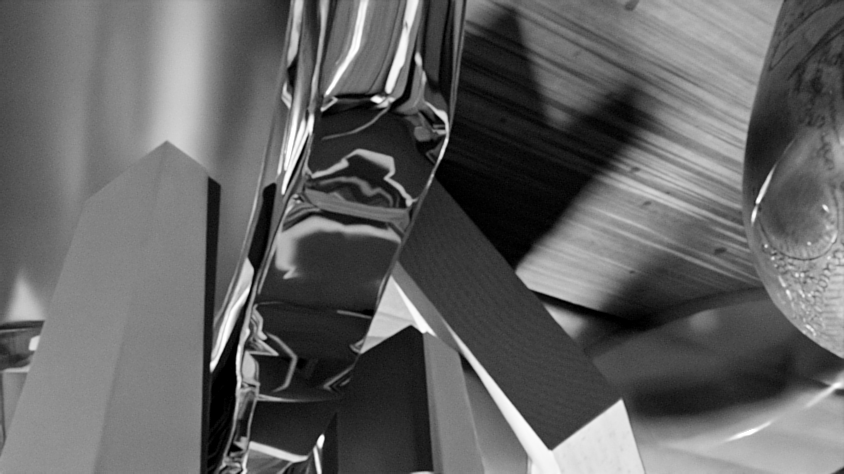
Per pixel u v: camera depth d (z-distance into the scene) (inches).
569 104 12.43
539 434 11.00
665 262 15.07
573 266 14.75
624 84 12.35
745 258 15.35
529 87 12.12
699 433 19.06
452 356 5.31
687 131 13.13
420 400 4.99
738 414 18.80
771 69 9.67
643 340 16.45
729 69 12.47
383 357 5.22
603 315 15.97
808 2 9.46
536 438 11.11
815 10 9.26
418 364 5.11
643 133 13.02
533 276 14.75
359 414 5.14
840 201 8.89
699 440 19.26
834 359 18.02
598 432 11.18
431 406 5.03
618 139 13.02
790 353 17.59
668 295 15.69
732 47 12.21
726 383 17.90
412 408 4.96
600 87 12.31
